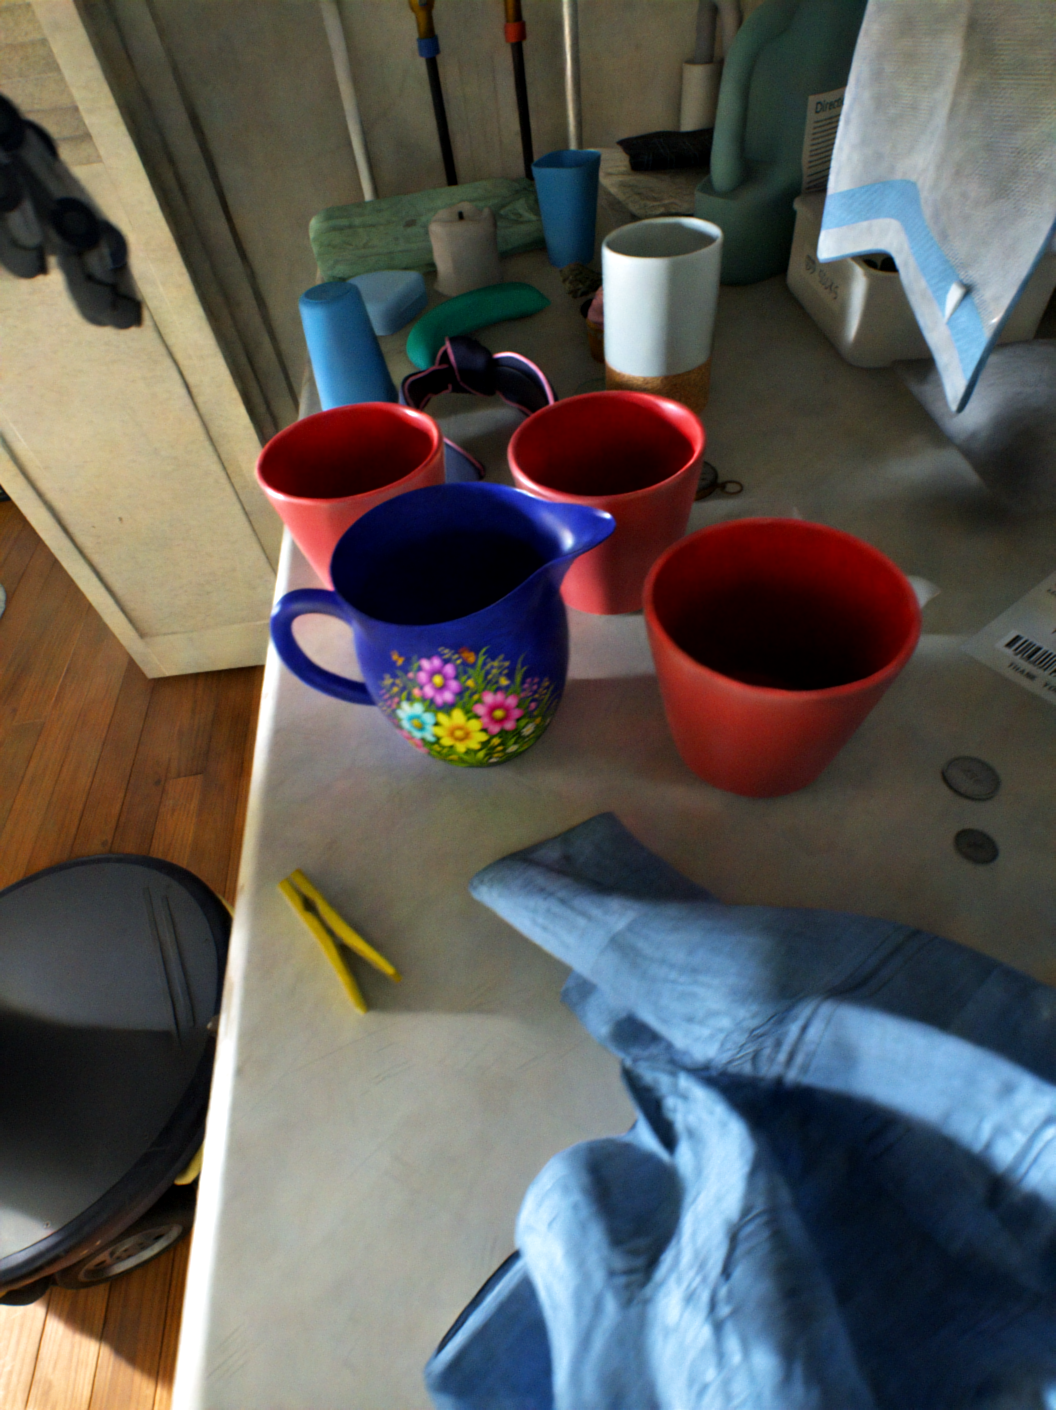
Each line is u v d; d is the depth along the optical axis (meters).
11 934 1.043
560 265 0.804
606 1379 0.180
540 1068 0.277
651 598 0.303
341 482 0.470
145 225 1.029
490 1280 0.231
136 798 1.511
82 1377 0.913
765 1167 0.198
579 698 0.397
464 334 0.707
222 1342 0.234
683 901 0.271
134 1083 0.890
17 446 1.277
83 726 1.666
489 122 1.168
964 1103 0.206
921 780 0.341
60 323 1.124
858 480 0.498
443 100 1.139
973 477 0.486
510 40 1.065
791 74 0.624
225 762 1.549
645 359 0.508
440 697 0.300
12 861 1.441
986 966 0.244
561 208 0.757
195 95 1.091
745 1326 0.165
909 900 0.304
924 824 0.326
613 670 0.407
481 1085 0.276
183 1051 0.909
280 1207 0.257
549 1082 0.274
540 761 0.372
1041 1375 0.159
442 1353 0.206
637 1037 0.278
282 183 1.187
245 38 1.053
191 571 1.500
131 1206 0.823
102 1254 0.905
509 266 0.836
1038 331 0.605
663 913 0.260
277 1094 0.281
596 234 0.874
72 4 0.856
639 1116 0.230
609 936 0.261
